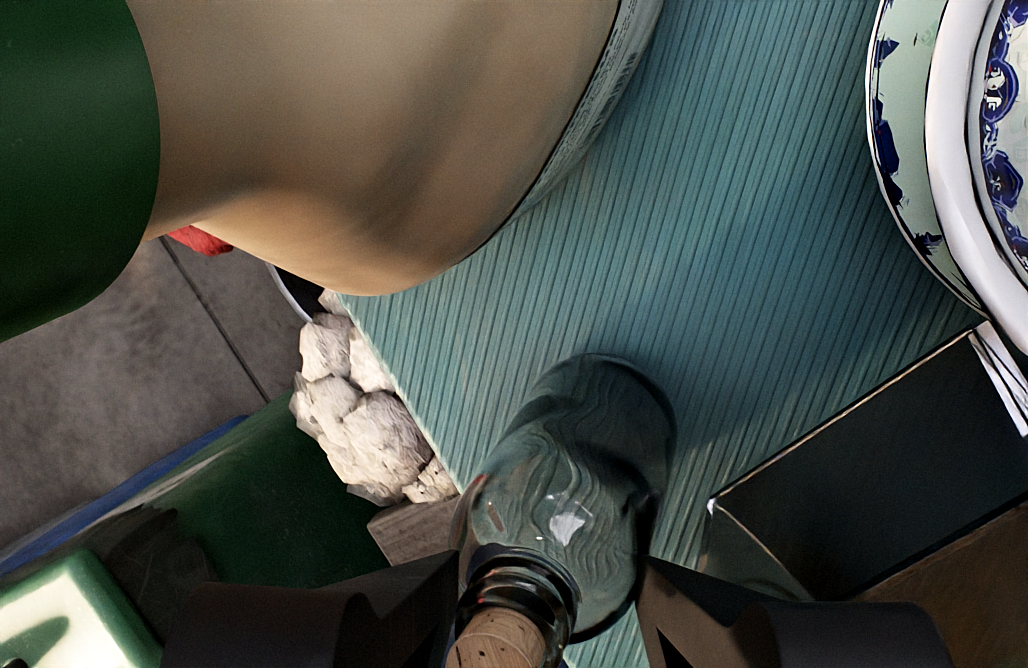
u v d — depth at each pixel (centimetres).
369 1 9.2
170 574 58.8
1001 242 14.4
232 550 64.9
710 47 20.6
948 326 21.2
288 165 9.0
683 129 21.3
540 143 14.3
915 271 21.0
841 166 20.7
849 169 20.6
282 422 78.4
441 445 25.7
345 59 9.0
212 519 64.6
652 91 21.2
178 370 124.3
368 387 49.8
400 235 12.8
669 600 15.2
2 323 5.7
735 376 22.8
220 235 10.5
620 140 21.7
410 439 49.2
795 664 10.3
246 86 7.8
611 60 16.1
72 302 6.5
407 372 25.2
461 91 11.3
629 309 23.0
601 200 22.3
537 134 13.8
